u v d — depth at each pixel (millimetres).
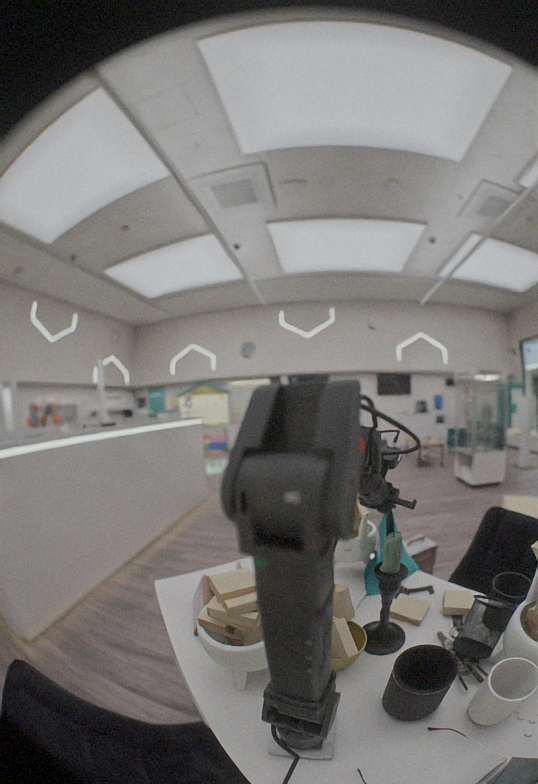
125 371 6411
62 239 1940
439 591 501
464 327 6291
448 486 3397
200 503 3115
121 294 4428
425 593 505
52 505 977
